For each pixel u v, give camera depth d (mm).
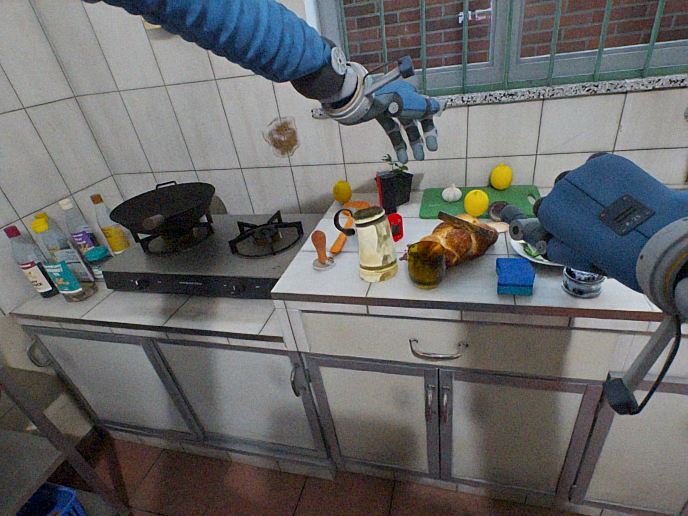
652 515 1017
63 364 1344
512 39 1102
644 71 995
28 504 1228
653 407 830
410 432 1089
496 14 1091
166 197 1366
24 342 1283
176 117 1376
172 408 1323
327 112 611
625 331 762
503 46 1116
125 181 1593
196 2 350
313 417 1161
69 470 1432
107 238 1395
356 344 939
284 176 1398
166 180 1538
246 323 1032
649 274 320
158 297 1196
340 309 870
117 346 1194
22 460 1050
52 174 1349
